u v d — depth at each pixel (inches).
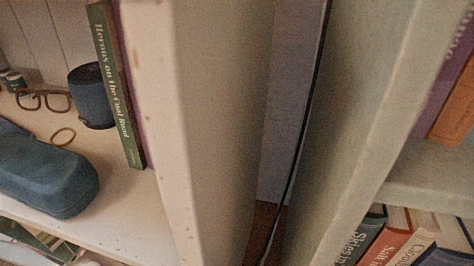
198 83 4.38
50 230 10.06
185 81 3.83
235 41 6.29
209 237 7.18
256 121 13.16
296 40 16.52
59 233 9.92
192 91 4.18
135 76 3.71
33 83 20.59
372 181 5.10
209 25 4.35
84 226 10.12
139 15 3.12
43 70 19.62
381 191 5.51
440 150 6.24
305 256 8.77
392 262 9.73
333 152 7.64
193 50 3.90
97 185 11.16
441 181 5.35
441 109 6.07
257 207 26.12
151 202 11.36
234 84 7.00
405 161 5.88
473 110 5.67
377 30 4.76
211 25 4.45
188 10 3.45
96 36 8.85
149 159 12.52
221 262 10.09
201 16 3.93
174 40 3.27
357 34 6.57
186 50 3.66
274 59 17.70
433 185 5.26
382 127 4.33
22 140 11.35
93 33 8.81
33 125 15.67
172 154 4.50
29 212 10.44
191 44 3.79
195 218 5.62
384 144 4.52
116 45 9.19
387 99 4.02
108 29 8.57
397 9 3.76
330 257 7.14
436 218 8.50
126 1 3.04
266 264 21.26
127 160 12.74
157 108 3.97
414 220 8.66
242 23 6.66
